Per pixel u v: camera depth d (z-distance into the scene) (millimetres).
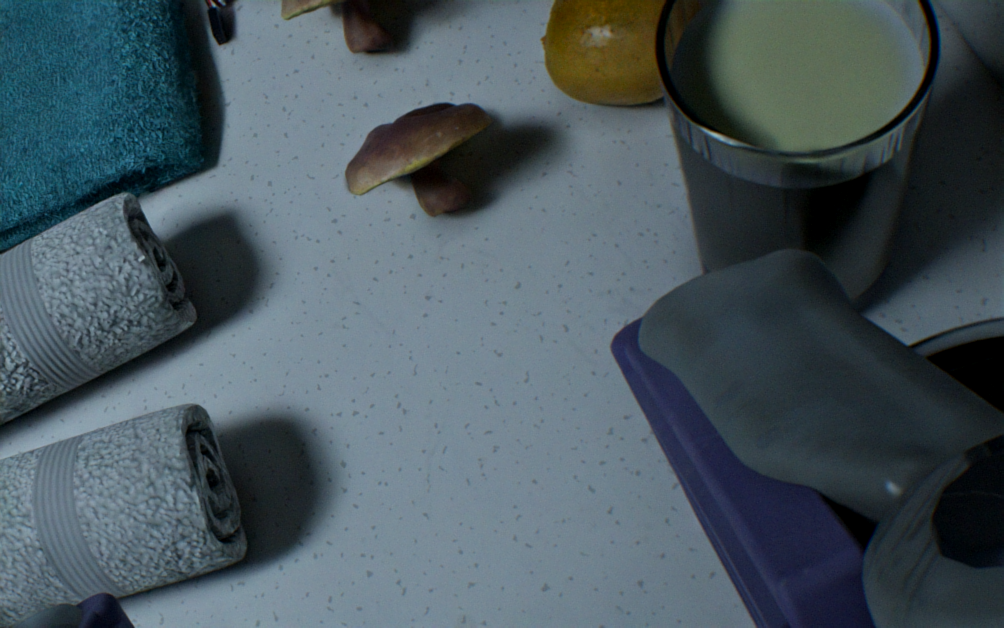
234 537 403
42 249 448
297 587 402
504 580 371
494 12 463
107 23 517
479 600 372
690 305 65
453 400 405
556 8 410
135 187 499
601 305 394
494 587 372
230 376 448
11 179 511
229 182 486
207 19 528
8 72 541
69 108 511
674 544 351
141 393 462
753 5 309
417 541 390
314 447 421
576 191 416
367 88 475
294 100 489
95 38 520
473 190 435
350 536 401
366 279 440
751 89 300
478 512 385
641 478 365
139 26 509
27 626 83
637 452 369
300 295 449
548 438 384
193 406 406
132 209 451
